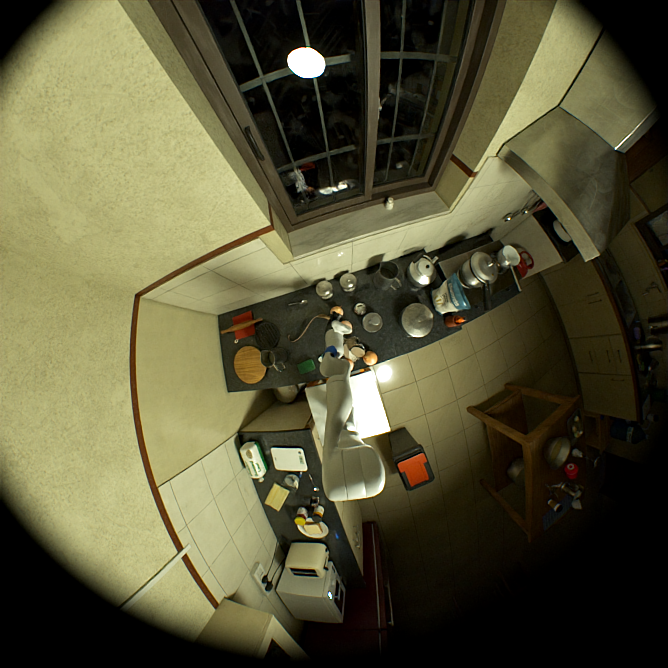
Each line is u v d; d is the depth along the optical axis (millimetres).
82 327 291
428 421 1200
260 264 660
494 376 1159
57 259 211
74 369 221
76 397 192
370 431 676
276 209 582
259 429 839
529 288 1318
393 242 788
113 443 225
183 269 534
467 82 219
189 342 797
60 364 182
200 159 241
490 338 1311
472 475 795
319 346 921
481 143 322
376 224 656
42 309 167
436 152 489
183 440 482
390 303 921
